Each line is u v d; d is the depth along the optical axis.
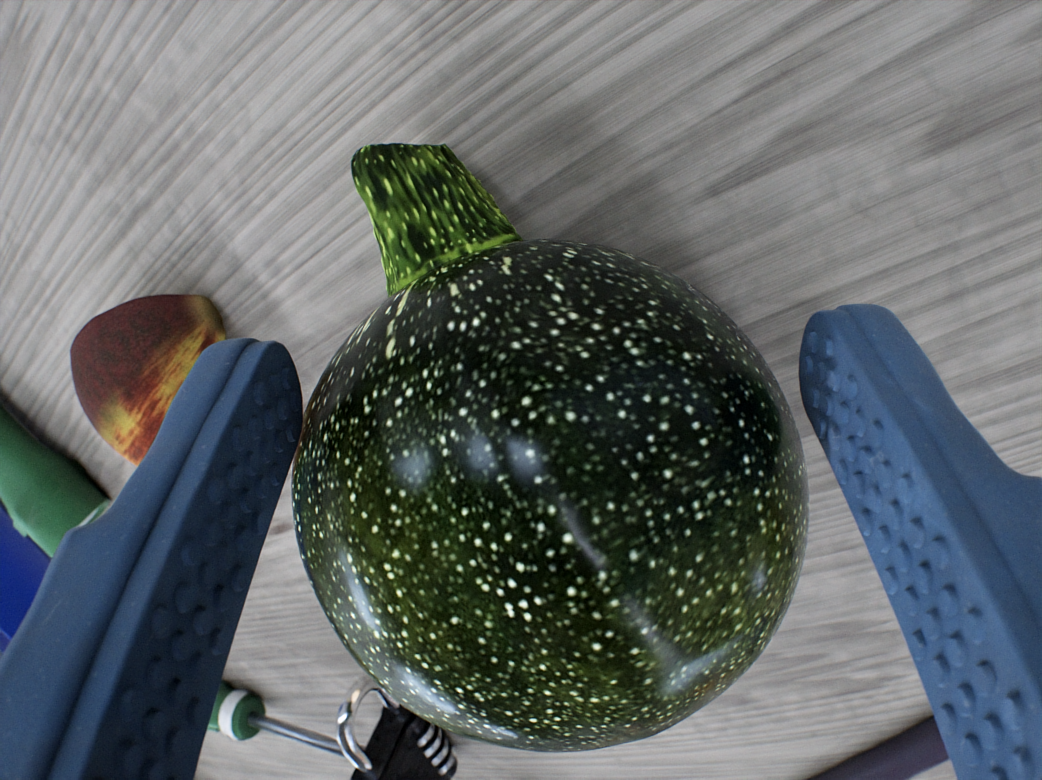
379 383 0.089
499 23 0.117
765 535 0.082
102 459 0.254
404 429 0.084
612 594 0.075
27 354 0.230
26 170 0.174
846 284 0.126
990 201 0.108
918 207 0.113
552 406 0.078
